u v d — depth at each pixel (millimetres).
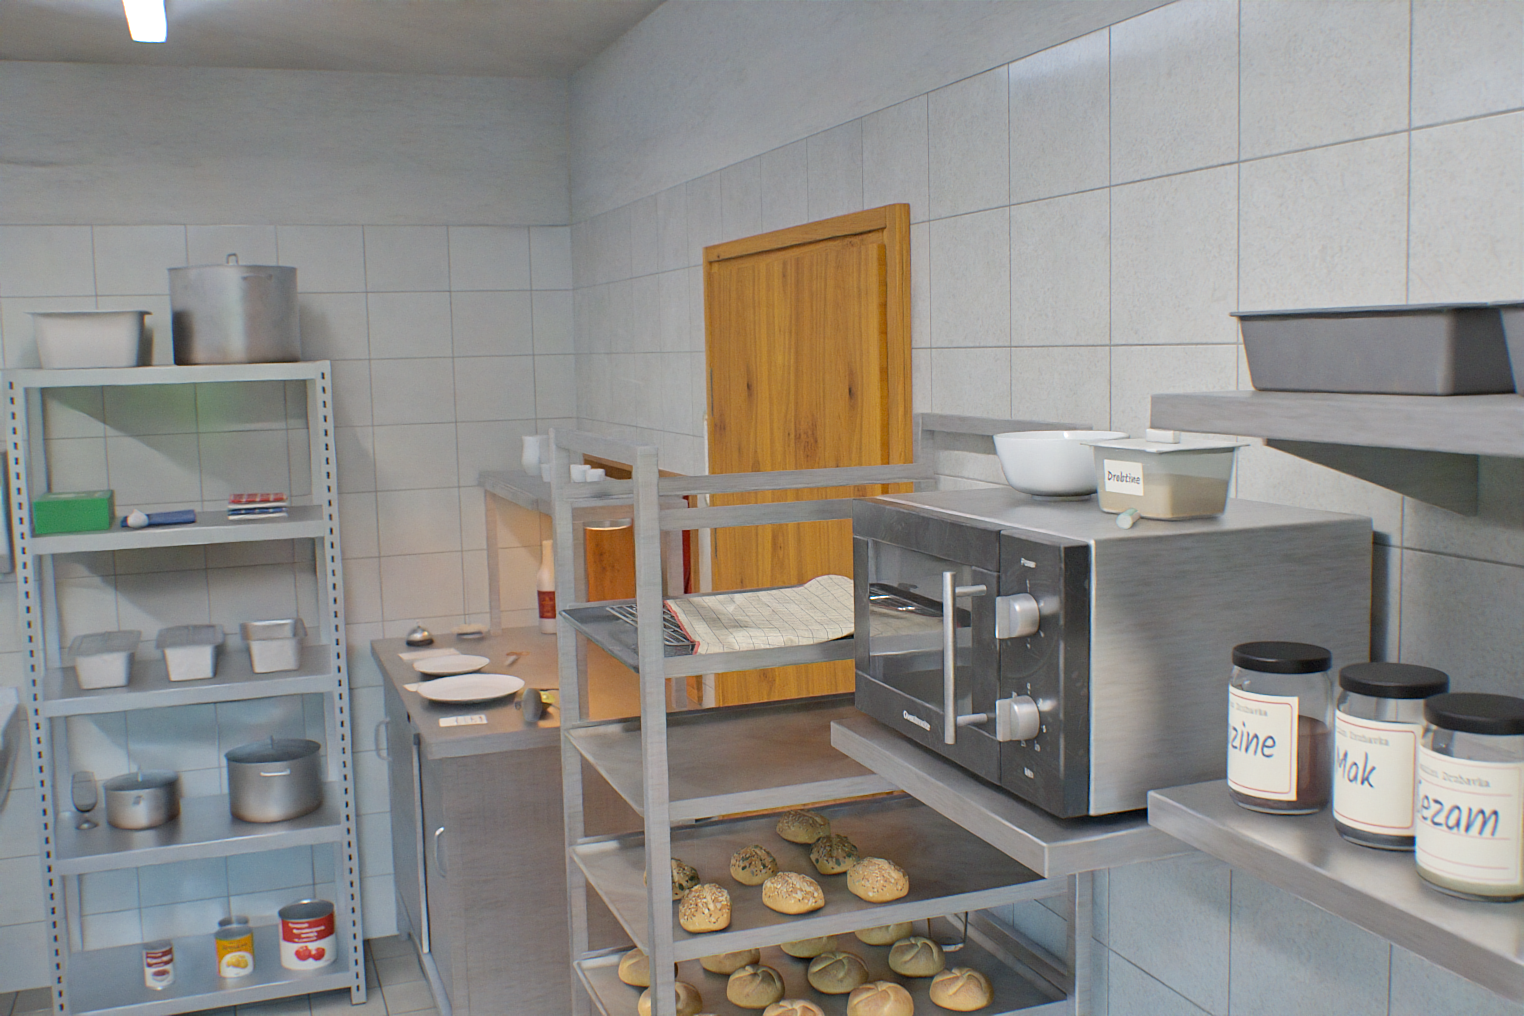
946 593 1423
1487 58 1289
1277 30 1540
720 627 1885
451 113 4429
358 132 4340
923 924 2289
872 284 2451
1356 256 1454
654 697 1701
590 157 4320
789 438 2847
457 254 4466
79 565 4172
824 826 2152
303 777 4105
